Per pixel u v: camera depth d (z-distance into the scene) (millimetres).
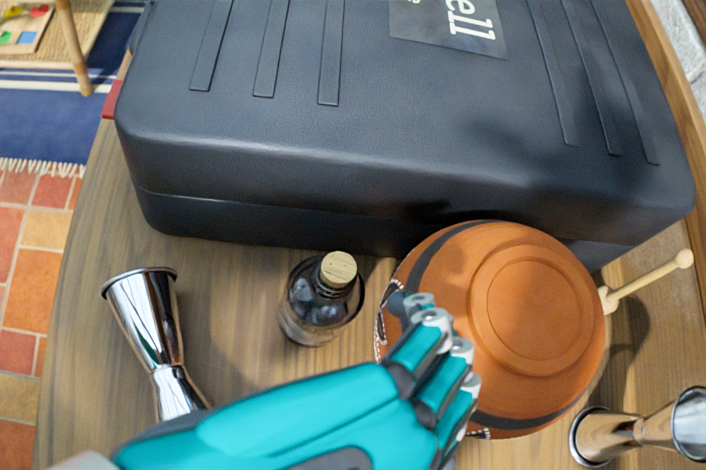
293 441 94
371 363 109
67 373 276
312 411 97
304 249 341
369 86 255
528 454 309
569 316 218
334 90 248
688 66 444
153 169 245
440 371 129
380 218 291
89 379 278
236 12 261
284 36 259
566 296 222
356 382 103
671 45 460
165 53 242
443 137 250
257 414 95
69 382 274
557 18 316
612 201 262
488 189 254
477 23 293
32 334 1077
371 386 103
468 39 285
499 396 205
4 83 1329
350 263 232
